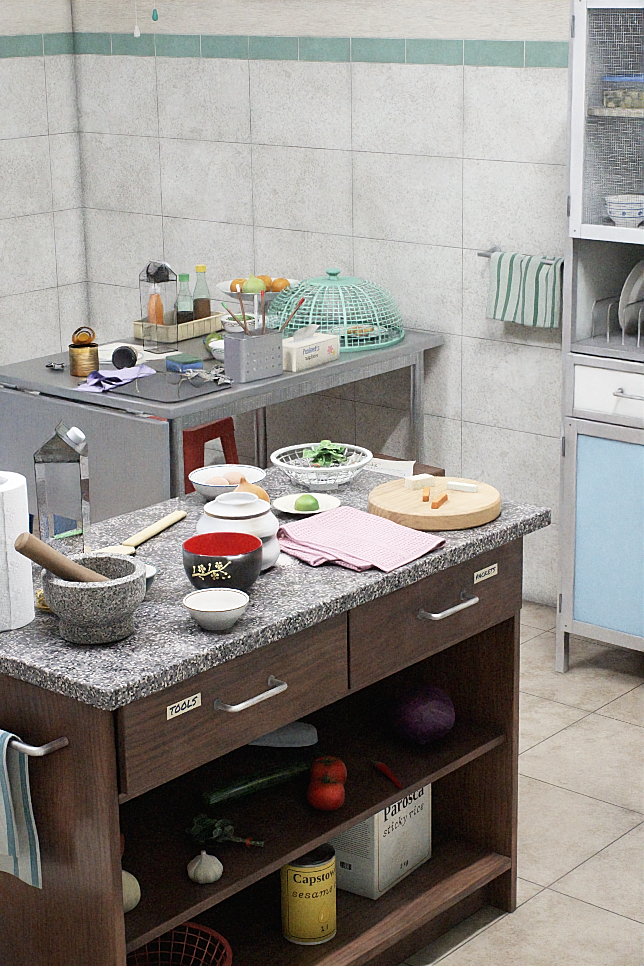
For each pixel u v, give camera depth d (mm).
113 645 2676
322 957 3157
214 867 2882
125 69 5820
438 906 3323
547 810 3949
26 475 4745
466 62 4957
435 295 5205
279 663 2822
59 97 5943
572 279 4416
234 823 3086
